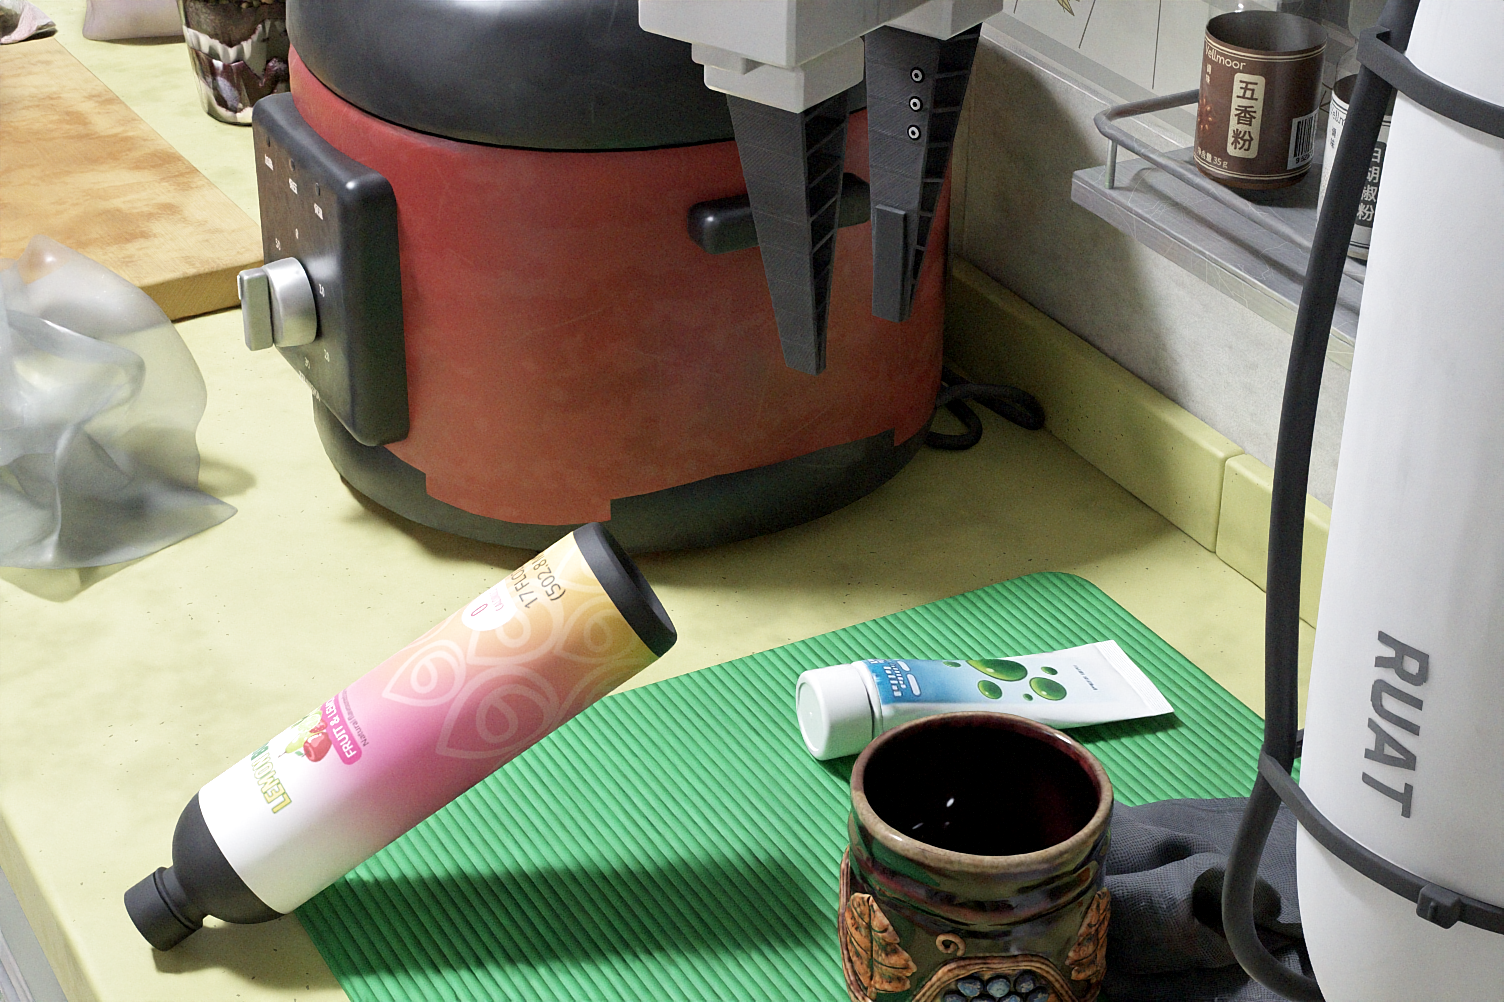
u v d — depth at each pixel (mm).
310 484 1226
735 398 1129
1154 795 1016
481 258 1087
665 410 1120
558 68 1043
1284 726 525
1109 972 923
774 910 953
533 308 1093
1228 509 1160
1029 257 1285
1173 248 981
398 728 902
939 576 1162
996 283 1306
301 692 1078
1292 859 970
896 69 687
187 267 1370
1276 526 509
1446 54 435
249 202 1507
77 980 944
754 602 1141
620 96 1049
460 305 1102
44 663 1094
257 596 1141
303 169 1122
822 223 671
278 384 1313
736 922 947
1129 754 1040
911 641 1109
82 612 1128
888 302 717
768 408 1139
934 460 1253
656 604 942
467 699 900
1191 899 901
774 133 645
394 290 1115
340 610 1132
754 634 1119
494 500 1143
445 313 1107
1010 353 1289
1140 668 1093
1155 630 1126
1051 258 1268
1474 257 439
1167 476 1196
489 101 1053
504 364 1108
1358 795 499
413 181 1085
